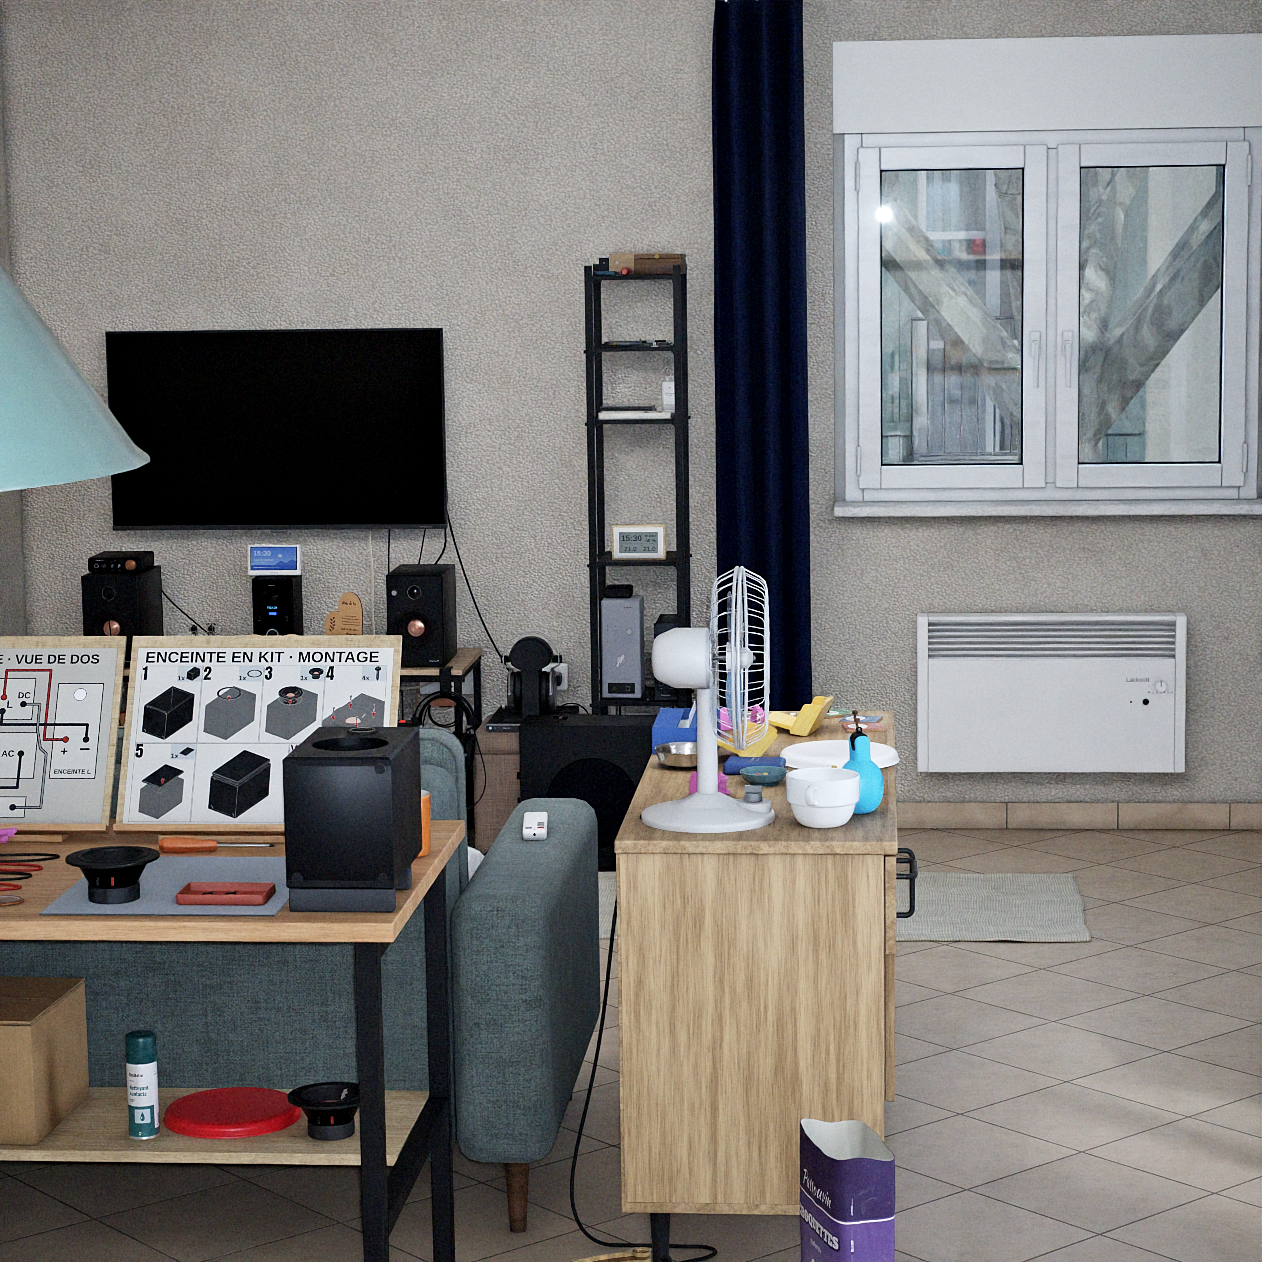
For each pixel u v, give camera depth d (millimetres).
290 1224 4958
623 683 7825
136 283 8084
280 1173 5226
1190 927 6935
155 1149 4431
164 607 8211
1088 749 7943
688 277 7951
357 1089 4506
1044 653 7917
